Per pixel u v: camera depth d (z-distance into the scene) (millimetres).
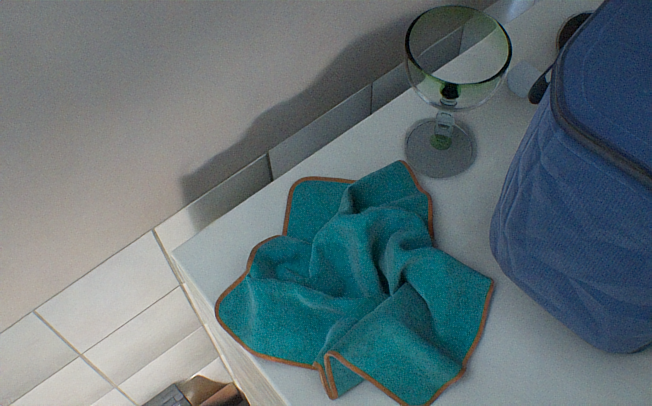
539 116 481
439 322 605
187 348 1025
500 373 598
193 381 1136
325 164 707
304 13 661
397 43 812
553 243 523
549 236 521
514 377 596
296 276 624
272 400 691
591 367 597
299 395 594
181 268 657
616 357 600
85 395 914
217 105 674
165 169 690
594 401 581
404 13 776
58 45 495
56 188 601
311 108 790
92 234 683
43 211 610
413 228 619
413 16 792
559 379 593
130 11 519
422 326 602
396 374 594
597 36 452
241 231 672
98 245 702
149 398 1066
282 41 670
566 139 441
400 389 591
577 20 758
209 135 699
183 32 573
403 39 814
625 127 416
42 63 496
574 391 587
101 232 691
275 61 685
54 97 527
